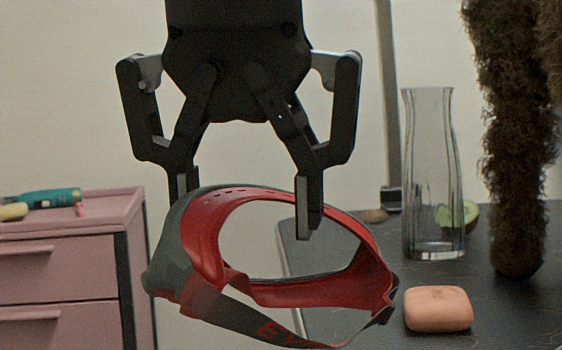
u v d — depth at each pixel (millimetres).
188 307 477
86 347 1736
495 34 857
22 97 2086
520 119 887
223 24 469
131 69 525
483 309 864
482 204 1419
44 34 2044
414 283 990
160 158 543
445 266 1049
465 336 790
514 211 924
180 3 480
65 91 2066
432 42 1895
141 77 532
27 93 2082
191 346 2150
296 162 506
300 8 482
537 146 890
